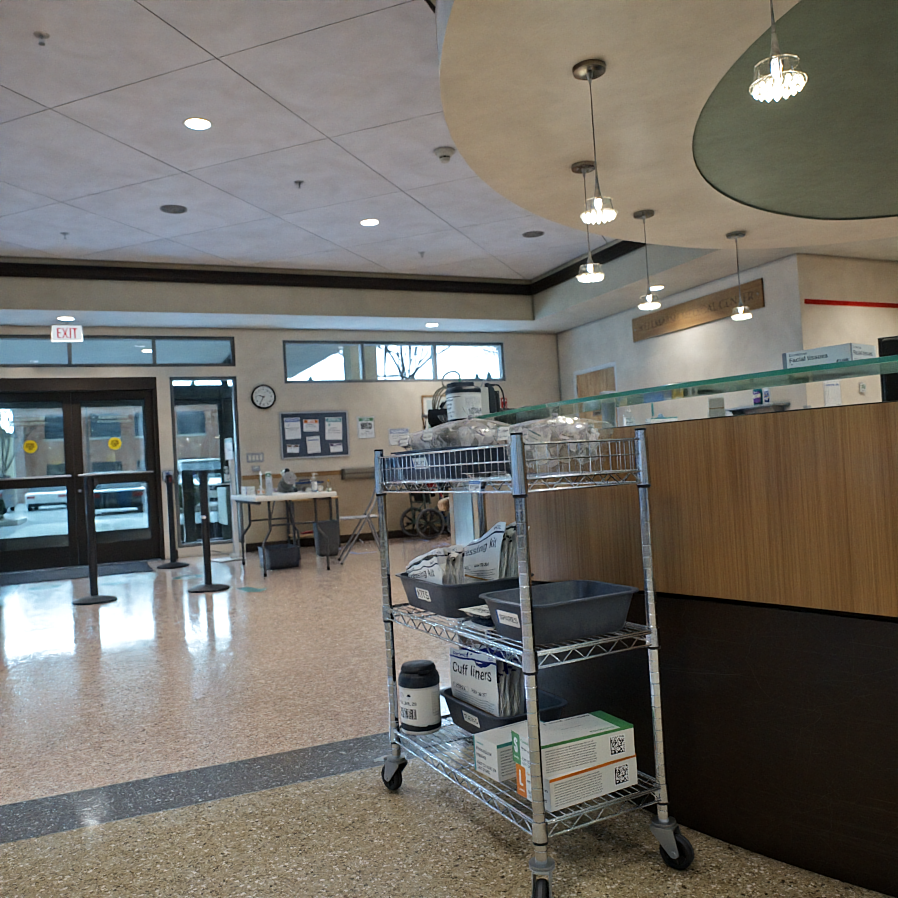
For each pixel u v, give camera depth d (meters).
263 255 8.742
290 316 9.436
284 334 10.220
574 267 9.625
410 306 9.967
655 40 2.775
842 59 3.004
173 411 9.657
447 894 1.678
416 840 1.934
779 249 7.572
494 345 11.460
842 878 1.627
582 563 2.192
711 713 1.851
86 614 5.690
